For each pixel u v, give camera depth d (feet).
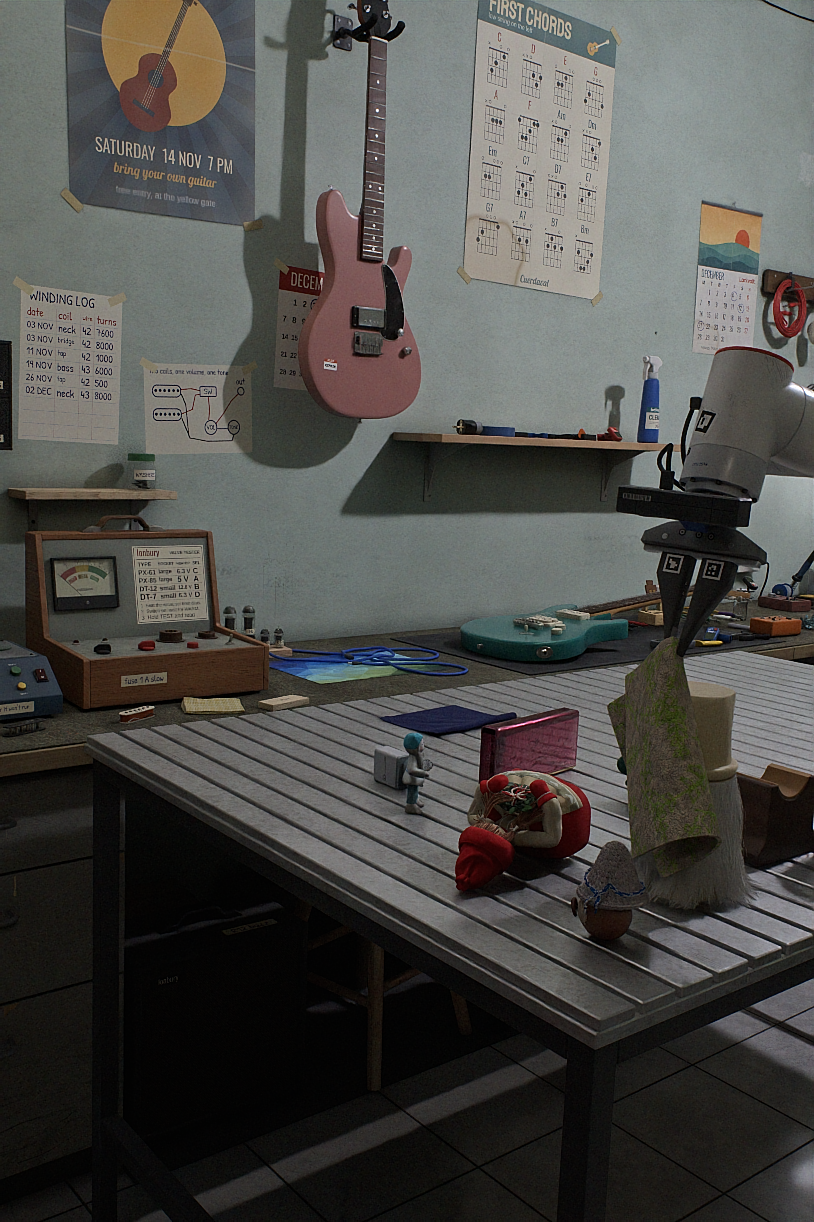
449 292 9.576
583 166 10.312
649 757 3.724
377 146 8.389
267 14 8.220
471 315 9.755
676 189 11.119
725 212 11.603
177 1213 5.334
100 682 6.567
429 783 5.237
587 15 10.106
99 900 5.841
